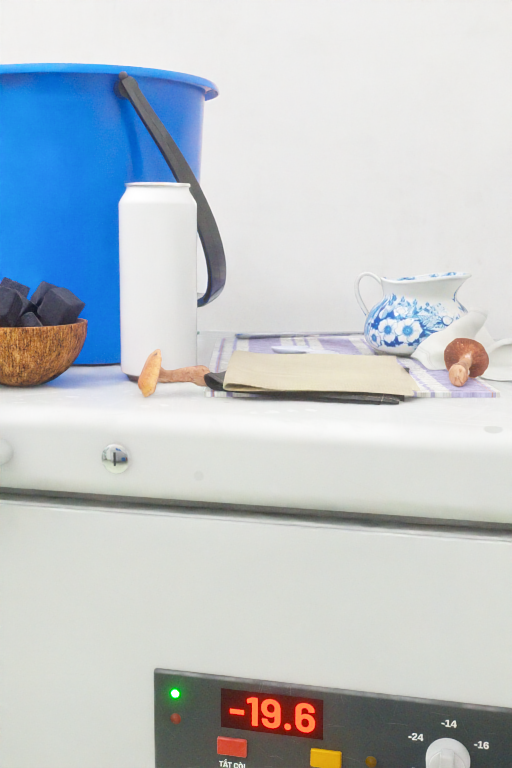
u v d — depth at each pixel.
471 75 1.291
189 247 0.852
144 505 0.753
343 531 0.700
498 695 0.691
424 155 1.319
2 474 0.753
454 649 0.694
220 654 0.736
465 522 0.697
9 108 0.912
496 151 1.297
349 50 1.322
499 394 0.794
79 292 0.938
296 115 1.351
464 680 0.695
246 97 1.363
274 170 1.369
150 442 0.720
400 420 0.699
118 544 0.743
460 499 0.673
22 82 0.903
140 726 0.761
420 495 0.680
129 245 0.844
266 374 0.823
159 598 0.741
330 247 1.366
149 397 0.788
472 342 0.848
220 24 1.357
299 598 0.715
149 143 0.936
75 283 0.935
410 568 0.693
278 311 1.396
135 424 0.724
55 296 0.819
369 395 0.770
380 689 0.711
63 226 0.924
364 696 0.710
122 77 0.887
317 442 0.692
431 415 0.718
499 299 1.323
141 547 0.739
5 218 0.937
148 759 0.763
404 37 1.303
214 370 0.906
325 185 1.355
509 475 0.663
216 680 0.736
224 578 0.727
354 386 0.776
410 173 1.327
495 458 0.664
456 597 0.688
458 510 0.677
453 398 0.790
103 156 0.917
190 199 0.851
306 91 1.343
